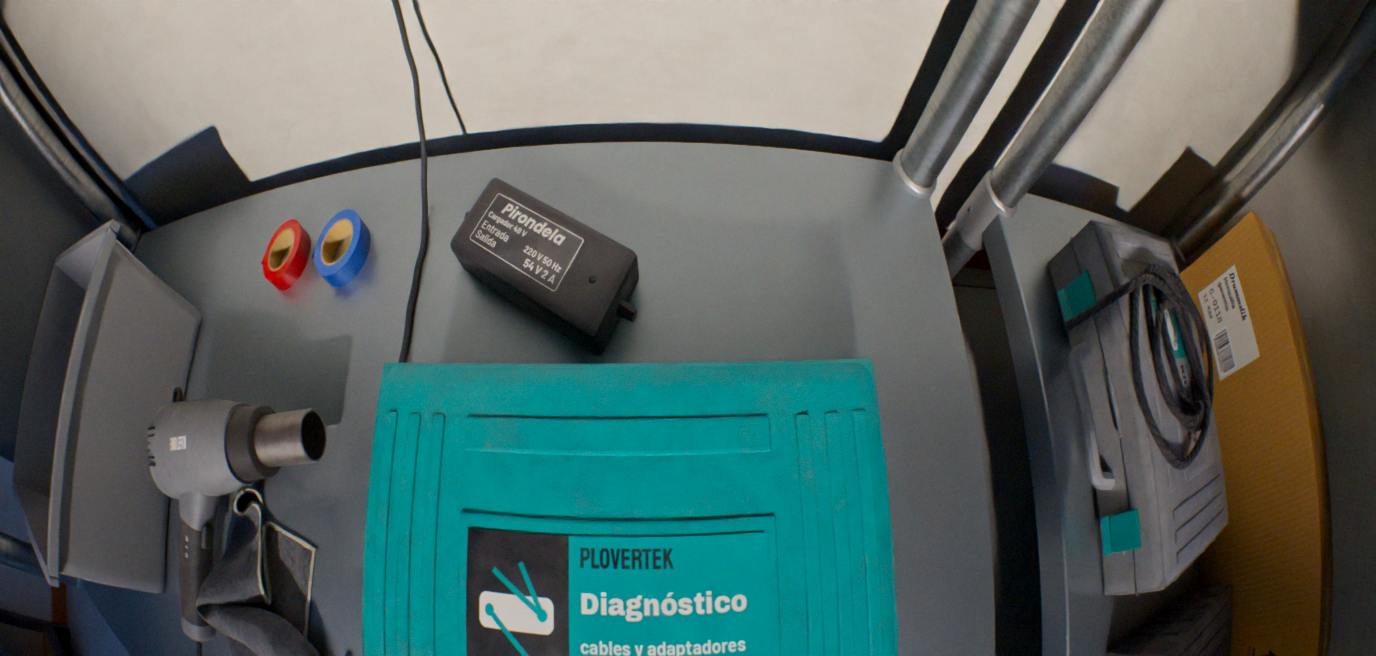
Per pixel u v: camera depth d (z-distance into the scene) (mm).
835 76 369
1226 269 237
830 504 205
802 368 230
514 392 216
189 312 271
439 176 358
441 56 329
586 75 370
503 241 295
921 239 359
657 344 314
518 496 199
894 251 352
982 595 259
